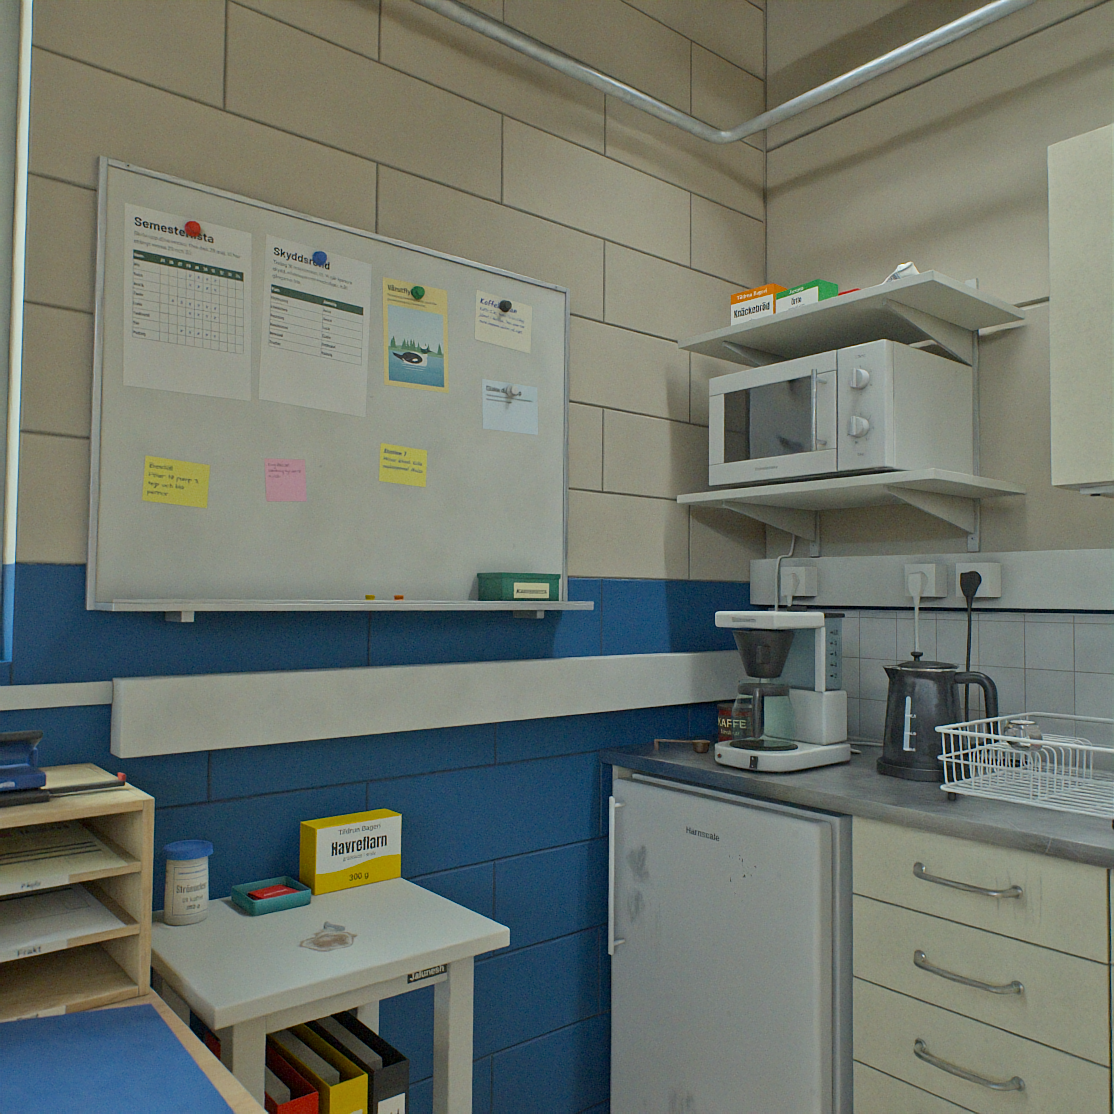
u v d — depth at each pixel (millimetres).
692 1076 1906
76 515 1468
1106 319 1607
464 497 1922
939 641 2158
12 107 1513
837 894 1734
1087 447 1624
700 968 1898
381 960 1320
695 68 2428
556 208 2114
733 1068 1826
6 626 1450
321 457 1722
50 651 1440
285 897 1526
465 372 1931
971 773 1686
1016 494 2015
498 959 1964
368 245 1794
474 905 1929
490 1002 1949
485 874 1948
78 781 1309
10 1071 923
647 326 2293
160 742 1478
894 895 1606
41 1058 957
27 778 1179
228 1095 961
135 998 1189
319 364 1723
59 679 1447
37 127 1446
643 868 2031
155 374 1537
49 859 1201
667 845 1979
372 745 1788
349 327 1764
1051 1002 1405
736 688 2375
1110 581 1833
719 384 2181
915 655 1868
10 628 1424
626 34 2270
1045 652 1977
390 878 1695
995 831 1437
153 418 1534
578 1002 2102
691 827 1929
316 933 1420
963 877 1514
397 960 1328
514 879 1996
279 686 1605
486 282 1970
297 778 1691
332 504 1734
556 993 2062
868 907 1643
